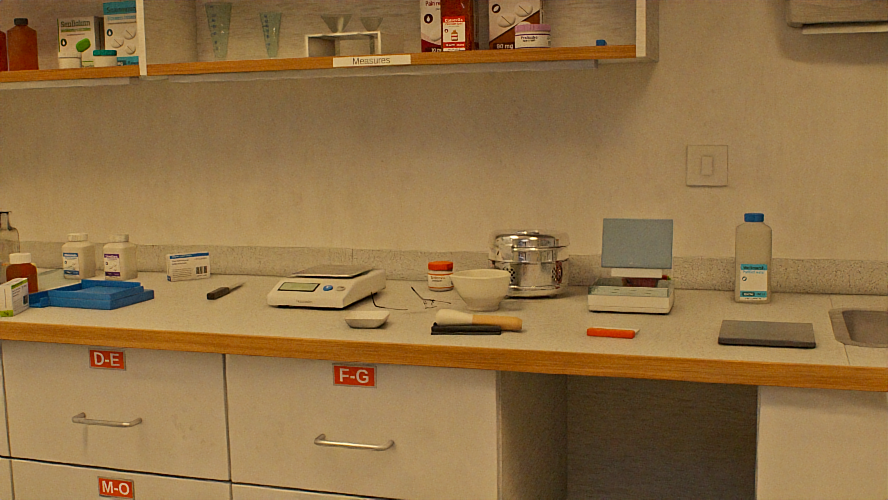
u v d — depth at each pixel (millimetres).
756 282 1986
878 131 2023
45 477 2000
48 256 2661
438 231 2337
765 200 2108
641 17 1914
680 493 2213
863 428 1514
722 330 1688
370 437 1768
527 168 2254
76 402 1952
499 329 1756
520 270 2060
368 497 1793
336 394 1777
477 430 1705
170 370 1876
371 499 1784
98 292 2147
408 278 2357
